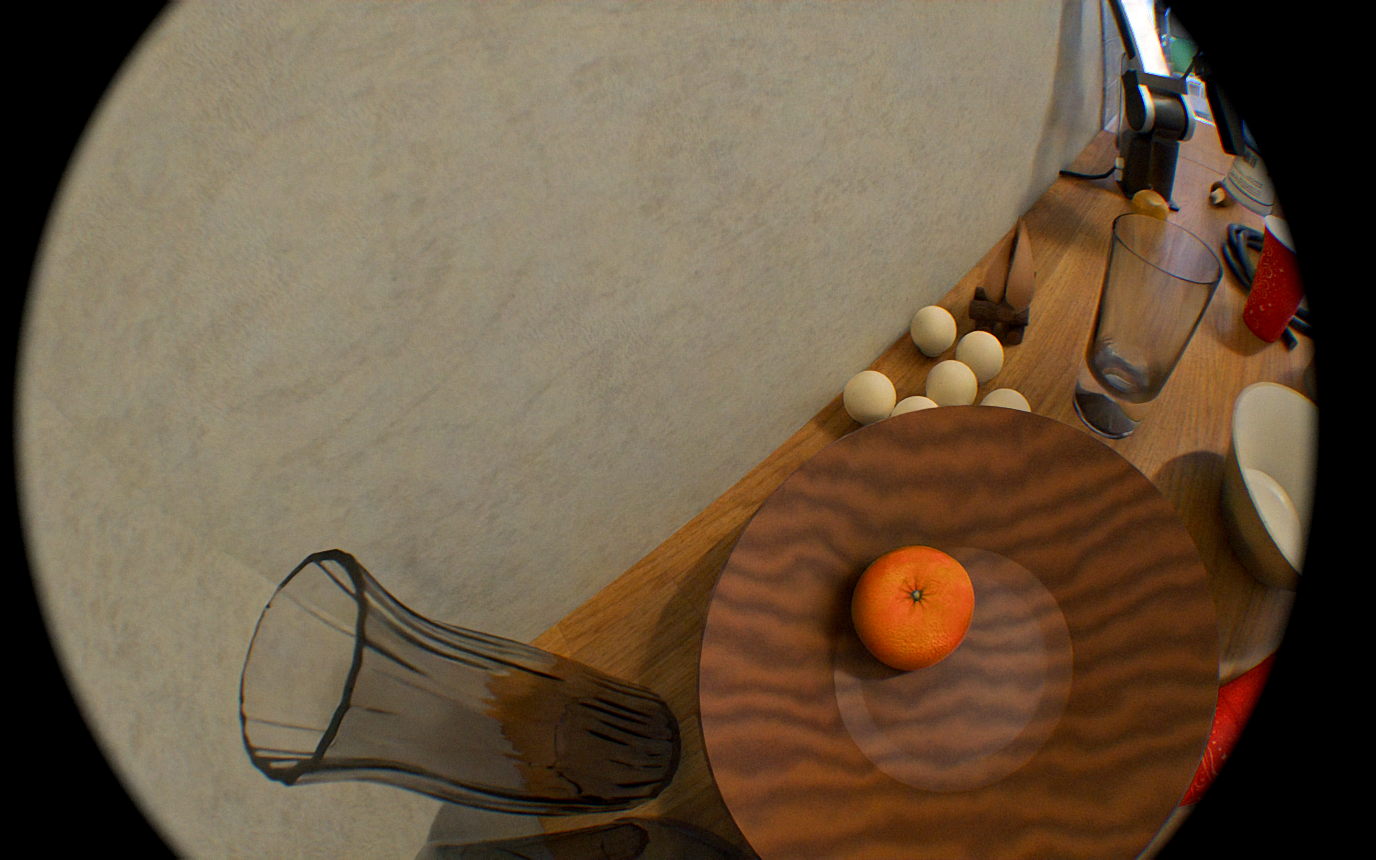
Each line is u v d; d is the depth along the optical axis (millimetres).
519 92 129
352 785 120
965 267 369
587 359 205
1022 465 191
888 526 223
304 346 132
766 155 196
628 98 150
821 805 138
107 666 52
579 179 159
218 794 63
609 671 254
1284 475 107
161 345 94
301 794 95
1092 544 158
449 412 180
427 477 188
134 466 99
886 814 133
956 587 168
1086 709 123
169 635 86
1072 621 157
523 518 232
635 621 272
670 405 249
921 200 280
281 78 81
